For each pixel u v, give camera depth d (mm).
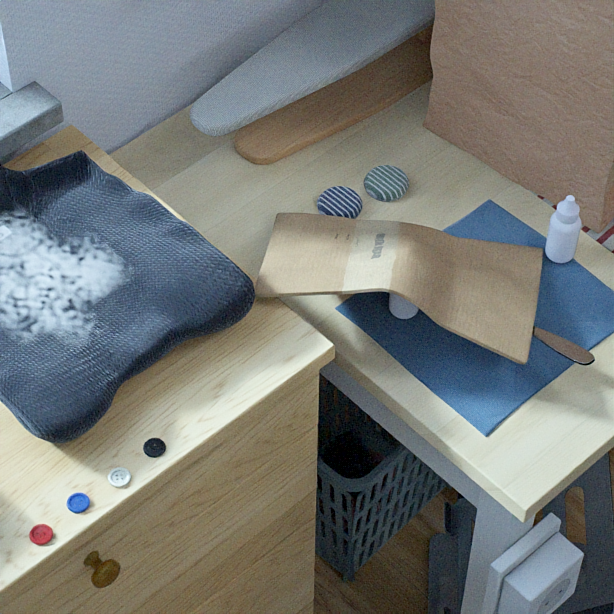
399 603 2328
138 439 1545
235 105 1815
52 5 1727
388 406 1687
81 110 1859
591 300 1749
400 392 1675
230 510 1712
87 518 1487
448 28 1801
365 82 1969
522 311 1686
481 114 1847
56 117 1755
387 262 1658
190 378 1592
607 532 2113
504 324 1658
